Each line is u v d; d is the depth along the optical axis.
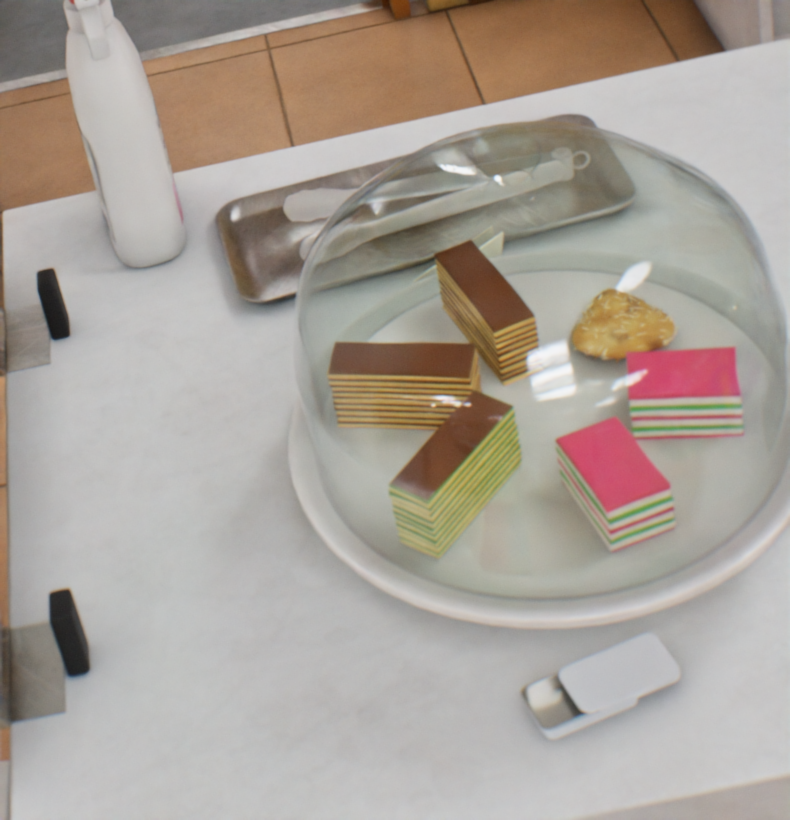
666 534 1.044
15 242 1.535
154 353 1.390
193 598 1.191
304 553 1.204
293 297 1.407
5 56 3.579
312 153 1.558
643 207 1.421
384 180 1.115
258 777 1.075
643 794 1.022
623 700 1.059
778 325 1.087
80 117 1.416
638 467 0.979
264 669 1.136
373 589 1.170
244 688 1.127
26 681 1.162
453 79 3.231
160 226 1.455
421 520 1.022
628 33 3.244
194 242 1.490
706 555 1.027
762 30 2.915
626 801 1.020
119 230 1.455
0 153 3.309
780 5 3.013
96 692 1.146
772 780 1.018
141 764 1.098
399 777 1.058
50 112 3.387
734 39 3.076
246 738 1.098
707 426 1.092
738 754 1.031
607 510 1.024
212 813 1.062
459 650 1.120
